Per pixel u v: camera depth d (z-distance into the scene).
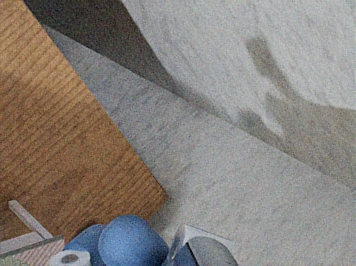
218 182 0.603
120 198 0.555
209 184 0.606
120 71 0.767
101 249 0.260
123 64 0.763
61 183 0.517
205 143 0.640
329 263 0.507
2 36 0.453
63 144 0.507
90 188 0.534
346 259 0.503
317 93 0.462
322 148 0.524
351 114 0.447
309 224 0.536
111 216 0.555
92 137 0.520
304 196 0.554
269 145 0.604
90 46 0.811
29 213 0.510
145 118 0.699
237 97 0.577
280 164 0.586
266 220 0.555
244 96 0.564
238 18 0.467
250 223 0.560
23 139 0.487
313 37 0.411
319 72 0.438
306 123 0.511
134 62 0.726
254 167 0.596
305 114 0.501
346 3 0.360
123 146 0.539
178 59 0.617
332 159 0.525
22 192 0.501
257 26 0.454
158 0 0.549
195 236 0.243
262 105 0.549
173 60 0.629
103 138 0.526
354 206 0.528
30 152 0.494
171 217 0.600
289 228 0.541
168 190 0.622
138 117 0.704
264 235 0.547
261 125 0.584
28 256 0.440
